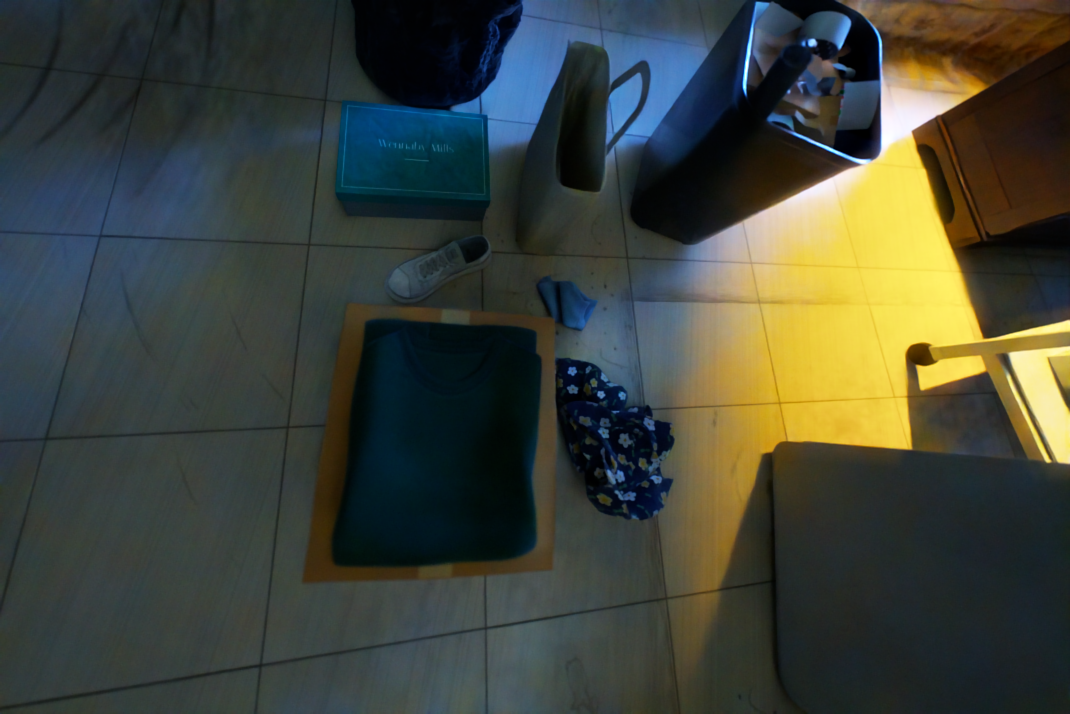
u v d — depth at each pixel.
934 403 1.238
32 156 0.884
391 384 0.638
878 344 1.254
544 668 0.830
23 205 0.855
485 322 0.727
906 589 0.720
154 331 0.843
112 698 0.684
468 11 0.883
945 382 1.271
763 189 0.866
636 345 1.075
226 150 0.979
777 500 1.011
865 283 1.311
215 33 1.057
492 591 0.848
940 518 0.696
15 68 0.926
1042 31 1.652
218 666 0.724
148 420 0.800
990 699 0.595
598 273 1.109
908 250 1.397
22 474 0.737
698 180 0.901
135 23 1.017
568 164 1.115
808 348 1.192
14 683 0.664
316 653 0.758
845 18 0.763
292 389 0.871
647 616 0.899
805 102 0.772
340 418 0.634
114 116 0.945
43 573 0.707
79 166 0.899
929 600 0.686
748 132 0.740
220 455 0.810
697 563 0.954
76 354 0.804
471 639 0.817
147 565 0.740
